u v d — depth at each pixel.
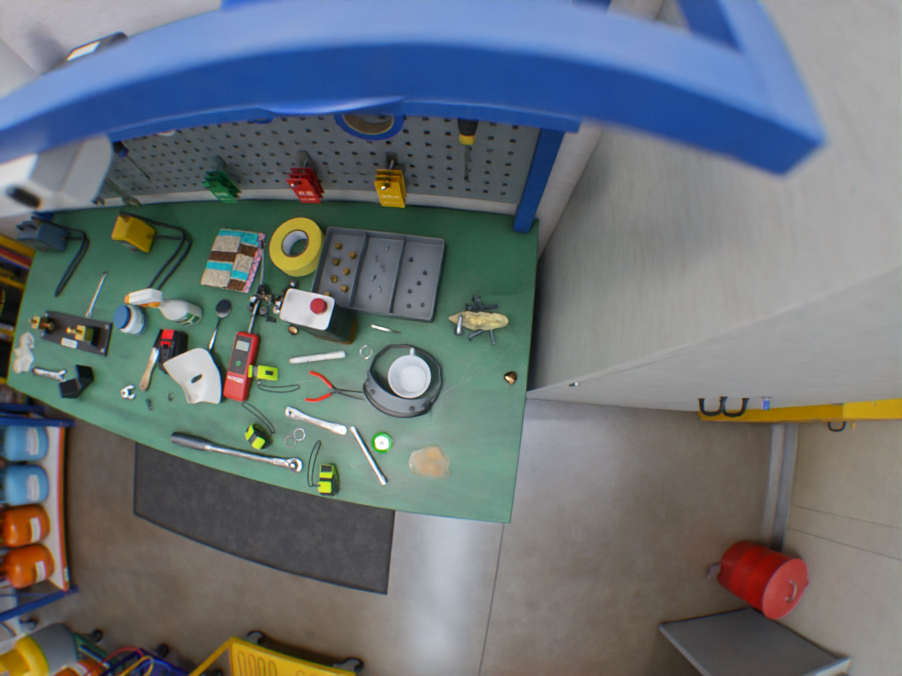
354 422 0.898
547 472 1.638
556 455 1.652
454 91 0.109
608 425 1.675
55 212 1.033
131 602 1.444
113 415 0.888
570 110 0.110
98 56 0.095
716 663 1.029
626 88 0.095
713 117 0.096
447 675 1.439
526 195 0.806
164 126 0.330
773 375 0.432
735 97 0.086
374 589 1.527
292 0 0.093
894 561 0.754
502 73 0.099
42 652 1.025
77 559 1.470
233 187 0.805
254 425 0.876
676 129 0.107
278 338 0.934
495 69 0.098
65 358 0.919
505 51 0.091
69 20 0.307
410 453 0.885
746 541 1.518
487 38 0.088
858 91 0.113
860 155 0.123
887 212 0.110
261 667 1.251
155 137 0.630
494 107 0.115
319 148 0.711
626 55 0.087
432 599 1.525
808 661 0.842
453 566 1.558
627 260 0.491
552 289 0.989
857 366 0.309
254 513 1.585
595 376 0.629
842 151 0.135
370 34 0.088
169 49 0.091
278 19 0.091
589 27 0.089
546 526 1.592
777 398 0.744
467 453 0.886
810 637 1.008
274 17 0.092
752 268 0.231
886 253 0.113
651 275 0.413
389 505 0.862
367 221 0.992
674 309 0.352
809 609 1.092
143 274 0.971
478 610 1.514
